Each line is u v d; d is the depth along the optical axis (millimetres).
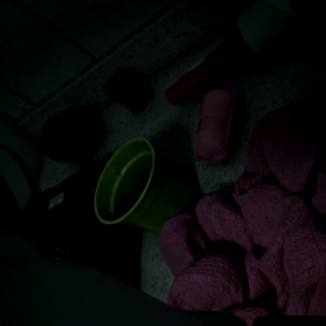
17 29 722
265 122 485
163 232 509
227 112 572
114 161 584
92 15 690
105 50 743
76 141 761
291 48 569
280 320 108
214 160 591
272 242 419
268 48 576
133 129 743
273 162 462
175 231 492
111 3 670
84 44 736
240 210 485
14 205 79
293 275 399
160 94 723
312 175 450
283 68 568
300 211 414
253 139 511
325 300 407
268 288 448
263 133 480
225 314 107
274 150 455
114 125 784
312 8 353
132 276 607
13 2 681
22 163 79
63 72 790
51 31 720
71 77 799
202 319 101
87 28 710
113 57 728
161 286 592
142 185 606
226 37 659
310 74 537
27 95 844
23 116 878
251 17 556
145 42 699
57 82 811
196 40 689
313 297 418
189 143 641
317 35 378
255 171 522
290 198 432
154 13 679
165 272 595
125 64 738
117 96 722
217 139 561
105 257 603
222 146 561
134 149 574
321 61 532
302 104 457
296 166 434
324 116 435
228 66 637
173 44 698
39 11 691
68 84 793
